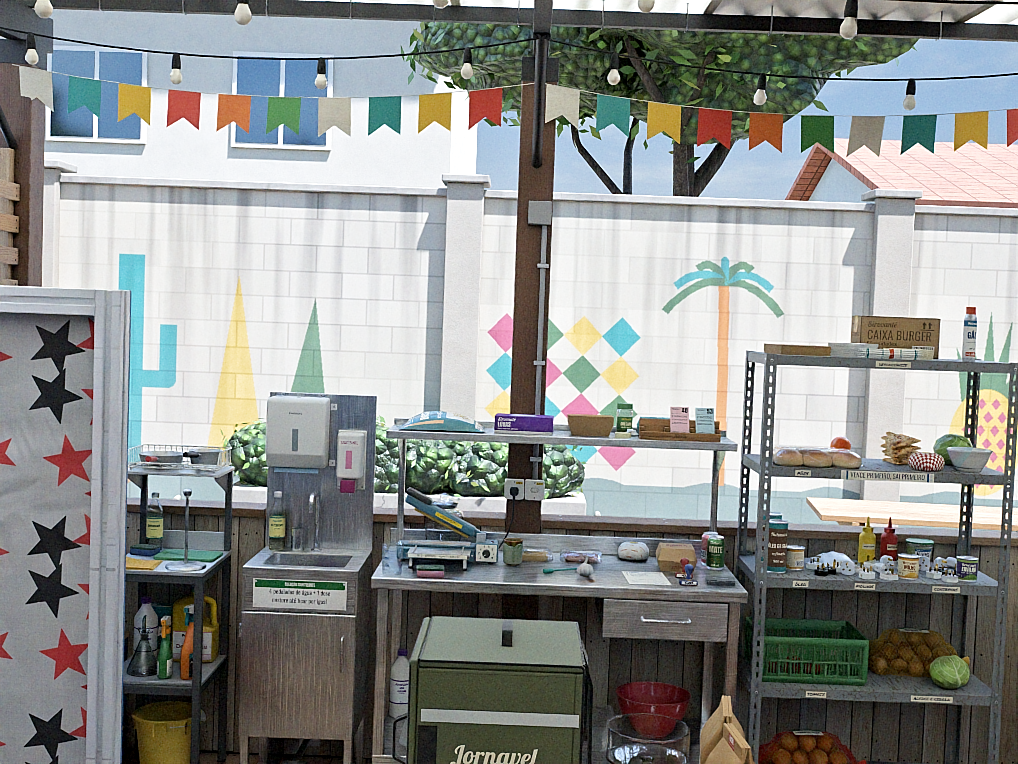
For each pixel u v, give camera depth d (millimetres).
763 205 9342
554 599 4909
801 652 4493
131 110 4805
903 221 9265
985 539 4855
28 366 1892
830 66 10275
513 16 4837
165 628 4480
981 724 4911
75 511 1900
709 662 4797
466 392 9373
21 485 1901
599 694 4926
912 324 4637
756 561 4421
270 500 4842
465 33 10761
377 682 4296
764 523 4406
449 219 9310
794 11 4748
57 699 1915
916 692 4441
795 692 4437
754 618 4423
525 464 4873
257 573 4458
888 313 9300
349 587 4462
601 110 4780
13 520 1904
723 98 10602
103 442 1860
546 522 4875
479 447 8864
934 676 4491
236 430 9092
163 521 4915
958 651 4840
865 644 4482
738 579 4838
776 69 10166
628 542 4766
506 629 3110
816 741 4652
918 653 4678
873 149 4823
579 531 4894
